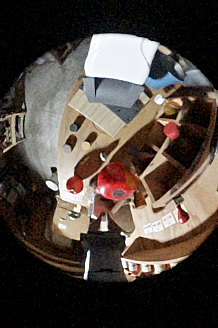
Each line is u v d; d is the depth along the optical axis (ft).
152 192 0.512
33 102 1.804
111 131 0.730
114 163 0.831
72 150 0.836
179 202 0.322
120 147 0.886
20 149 3.096
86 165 0.982
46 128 2.963
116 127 0.712
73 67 1.349
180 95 0.482
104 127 0.702
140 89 0.169
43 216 5.650
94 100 0.262
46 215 6.151
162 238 0.581
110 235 0.250
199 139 0.281
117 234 0.260
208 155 0.207
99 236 0.230
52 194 6.389
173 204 0.328
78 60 1.078
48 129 3.023
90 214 1.308
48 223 3.073
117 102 0.272
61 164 0.940
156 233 0.774
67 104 0.559
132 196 1.052
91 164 0.980
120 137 0.820
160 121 0.640
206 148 0.170
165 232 0.633
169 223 0.699
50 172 4.617
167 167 0.647
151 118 0.713
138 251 0.658
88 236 0.229
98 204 1.187
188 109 0.321
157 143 0.846
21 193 2.563
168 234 0.551
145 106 0.638
